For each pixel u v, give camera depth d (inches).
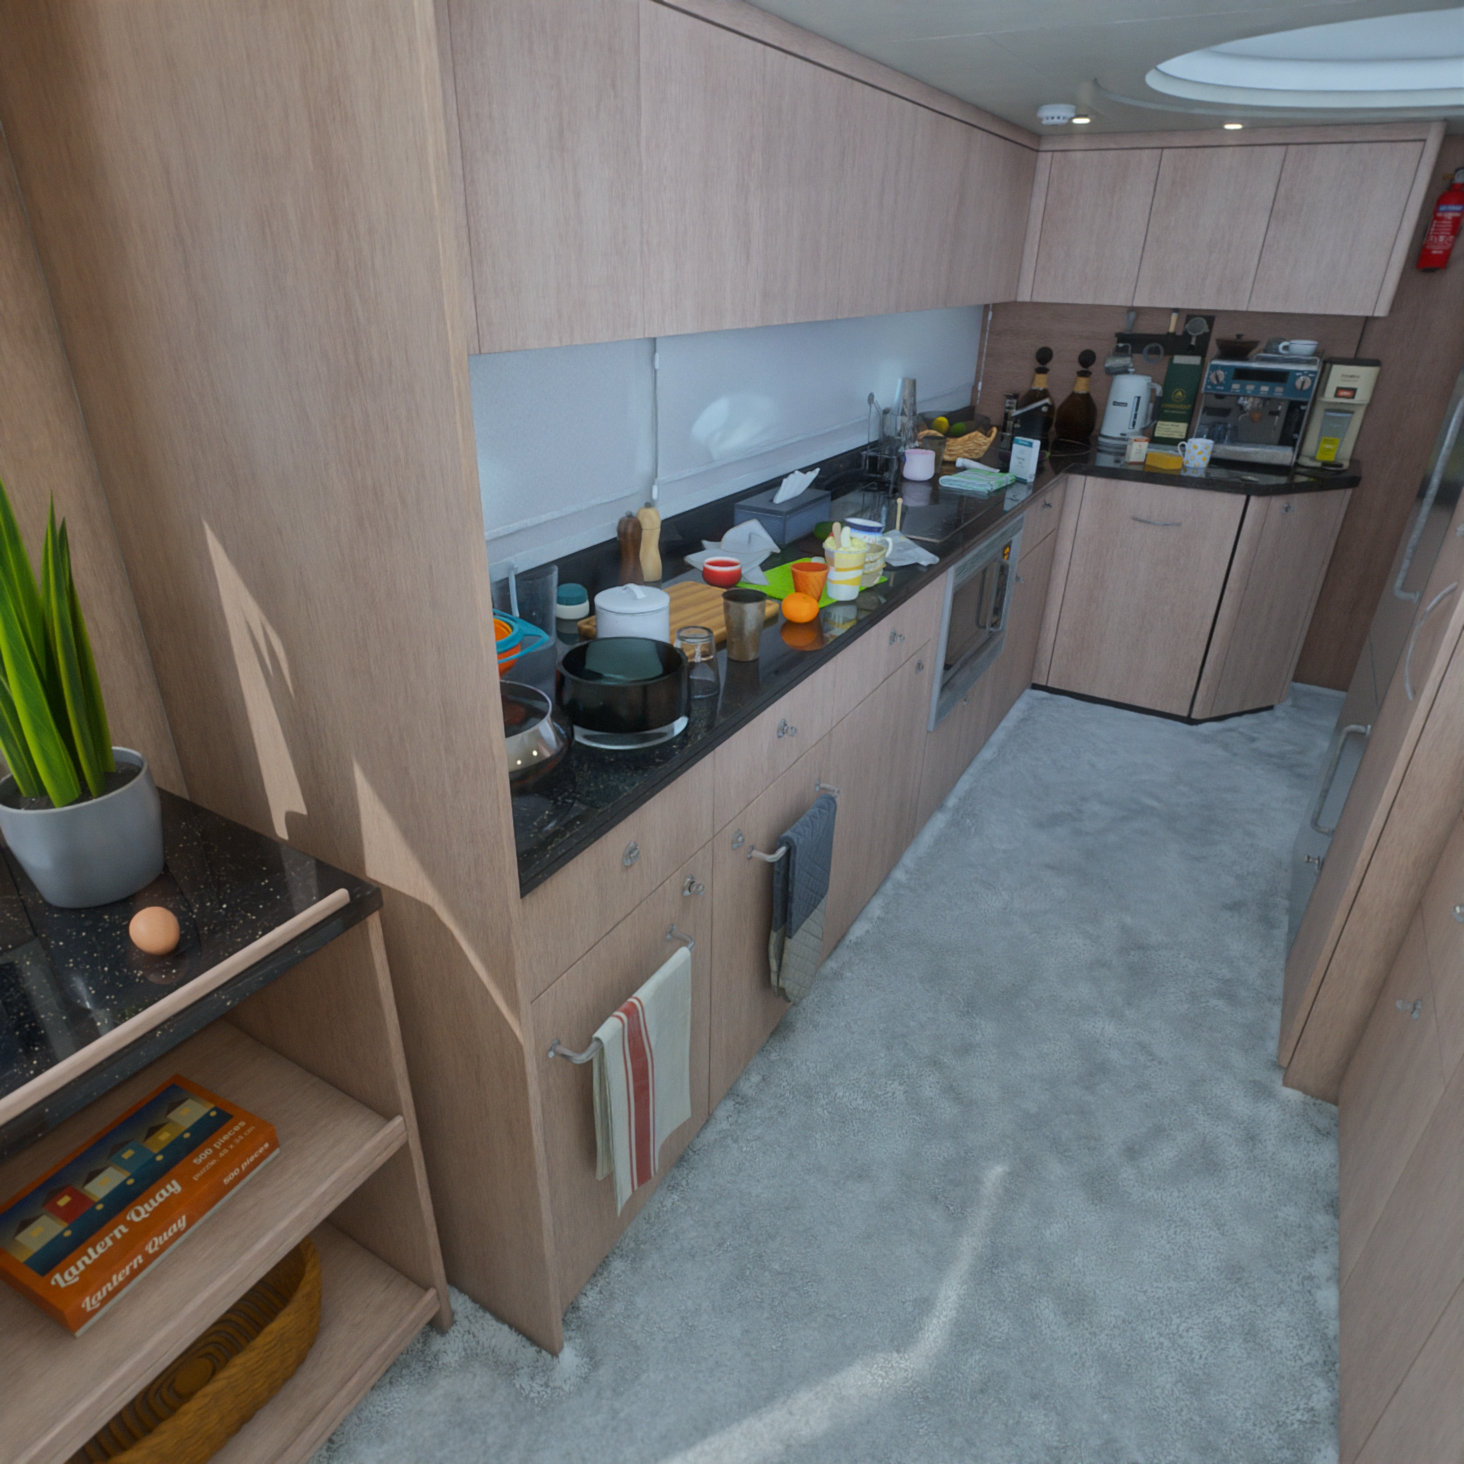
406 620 37.63
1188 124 115.48
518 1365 56.49
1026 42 74.28
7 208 39.49
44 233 39.93
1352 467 130.80
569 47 51.58
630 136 57.55
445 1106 51.77
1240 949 92.41
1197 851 107.73
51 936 39.54
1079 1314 60.06
